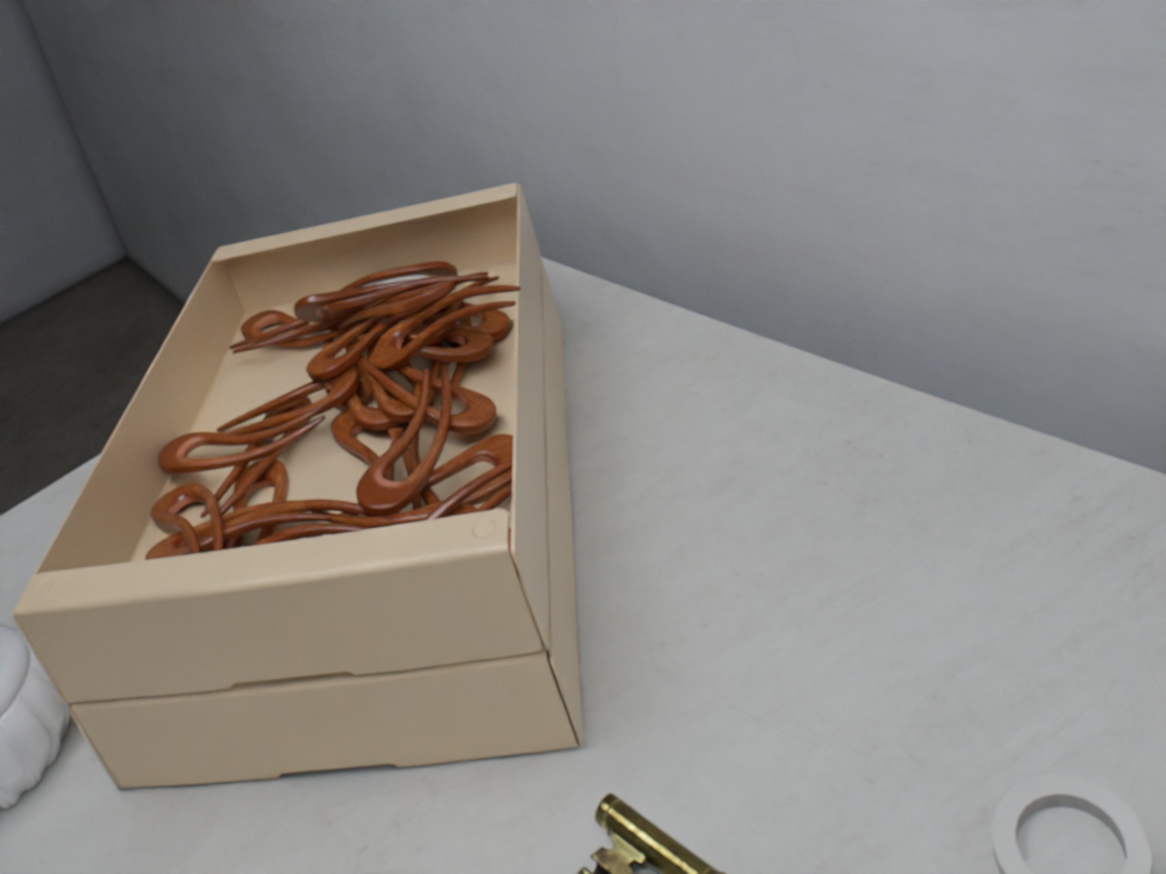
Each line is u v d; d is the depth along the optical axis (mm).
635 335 741
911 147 622
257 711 450
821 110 669
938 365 670
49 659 451
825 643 460
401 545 425
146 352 2344
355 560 424
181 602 432
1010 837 345
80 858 446
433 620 423
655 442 627
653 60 783
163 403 634
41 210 2759
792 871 366
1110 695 392
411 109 1132
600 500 593
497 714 438
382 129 1212
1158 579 435
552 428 596
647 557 542
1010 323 611
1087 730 382
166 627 438
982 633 439
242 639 436
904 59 602
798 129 692
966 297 631
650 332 739
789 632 472
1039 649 423
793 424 607
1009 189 578
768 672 454
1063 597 443
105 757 470
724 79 730
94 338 2481
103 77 2264
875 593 478
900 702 420
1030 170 562
